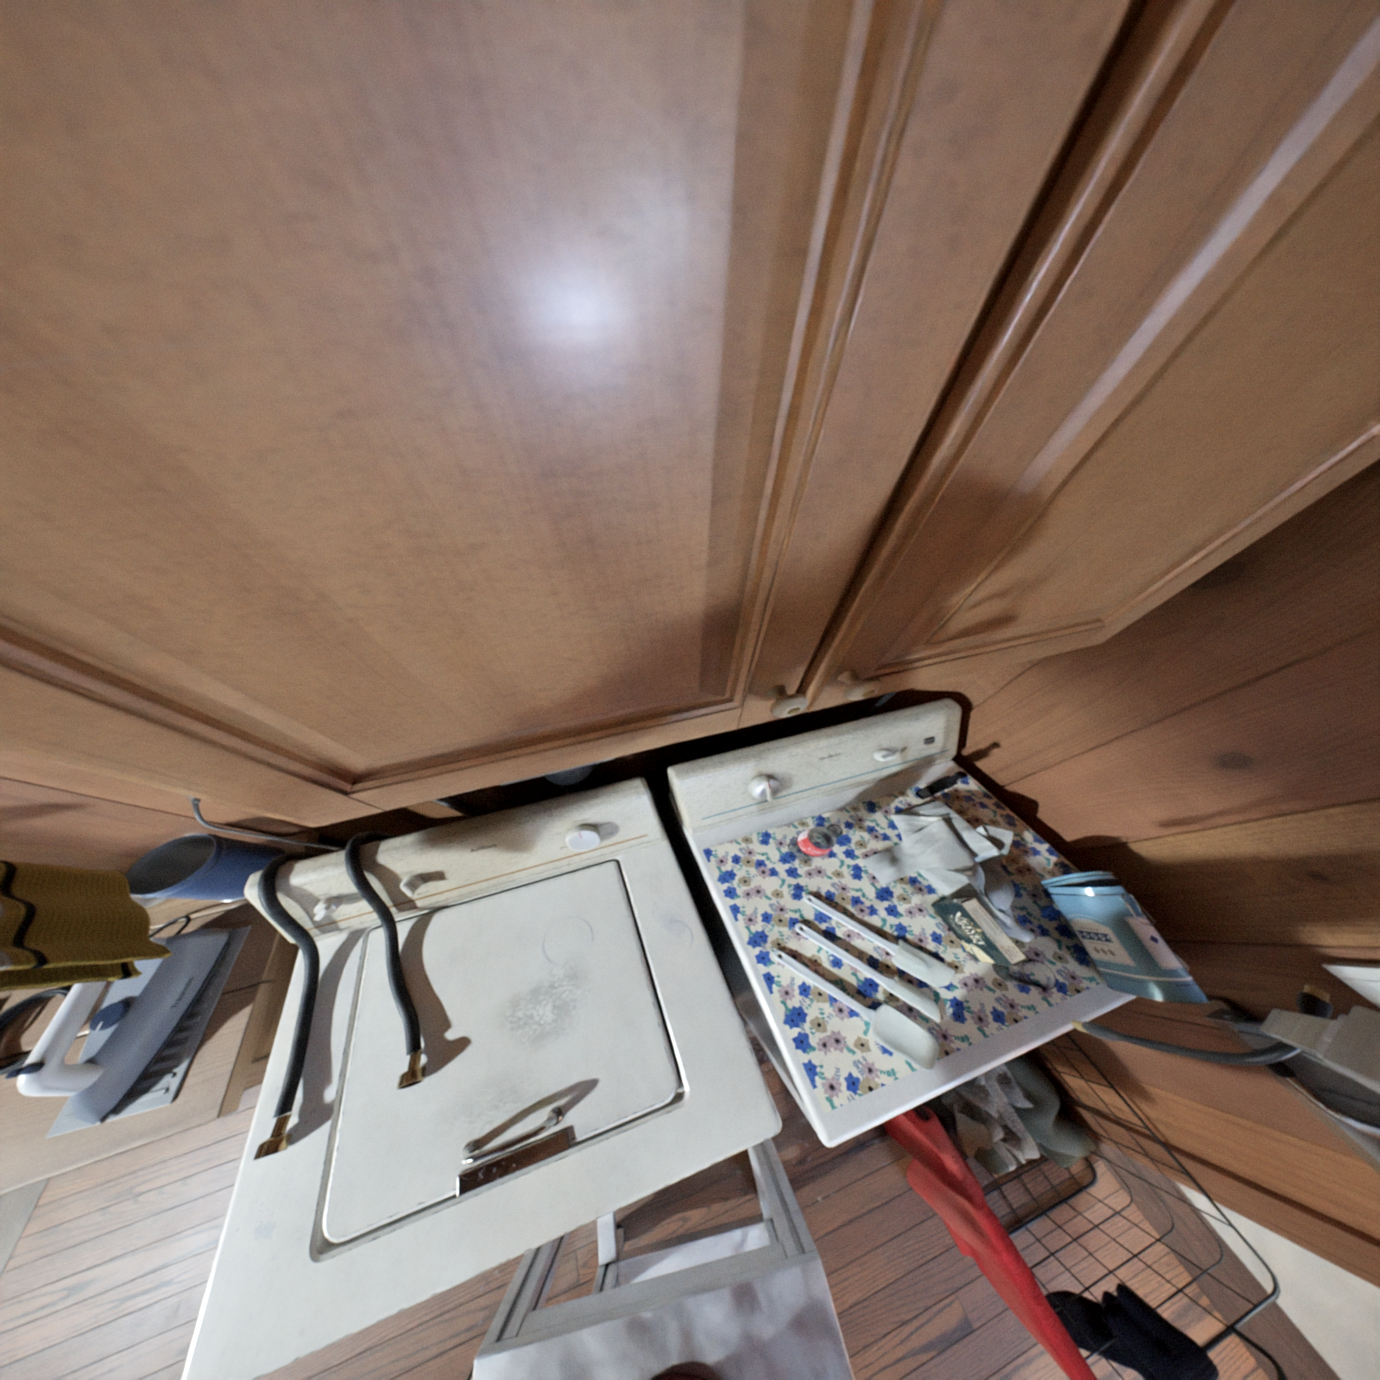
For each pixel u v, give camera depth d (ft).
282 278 0.271
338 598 0.481
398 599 0.505
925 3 0.254
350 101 0.226
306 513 0.395
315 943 2.095
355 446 0.361
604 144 0.262
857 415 0.466
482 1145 1.630
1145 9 0.302
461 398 0.353
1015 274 0.422
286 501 0.382
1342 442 0.847
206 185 0.236
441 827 2.226
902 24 0.259
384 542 0.440
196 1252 2.977
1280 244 0.440
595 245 0.299
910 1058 1.780
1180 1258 2.911
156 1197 3.170
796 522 0.578
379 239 0.269
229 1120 3.480
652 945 2.168
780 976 2.054
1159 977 1.775
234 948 2.256
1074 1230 3.008
